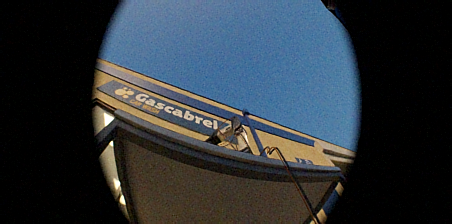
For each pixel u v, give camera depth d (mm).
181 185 401
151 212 444
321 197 557
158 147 317
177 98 3118
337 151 3824
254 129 3144
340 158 3687
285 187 461
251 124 3342
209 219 474
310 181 434
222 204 447
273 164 413
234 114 3683
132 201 417
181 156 331
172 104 2766
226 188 422
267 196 462
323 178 448
